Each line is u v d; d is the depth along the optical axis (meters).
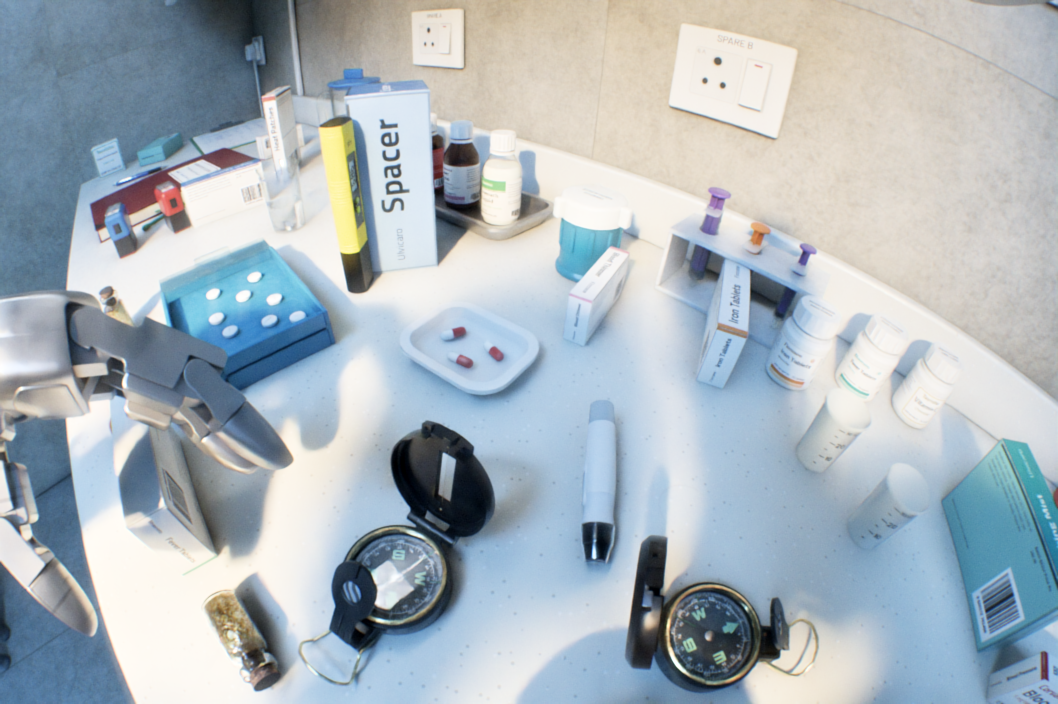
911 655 0.147
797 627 0.177
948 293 0.278
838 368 0.319
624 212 0.364
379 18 0.632
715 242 0.355
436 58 0.581
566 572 0.210
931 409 0.259
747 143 0.368
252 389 0.297
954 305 0.276
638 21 0.376
